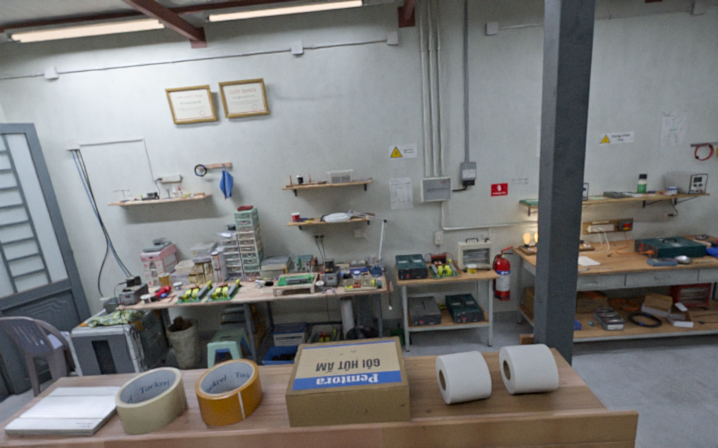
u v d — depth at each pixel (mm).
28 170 3052
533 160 3204
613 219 3319
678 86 3026
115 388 605
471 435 439
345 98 3112
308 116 3157
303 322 3511
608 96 3058
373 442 445
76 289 3366
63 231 3255
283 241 3448
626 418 427
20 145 3000
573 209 683
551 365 503
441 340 3359
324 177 3286
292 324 3491
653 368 2746
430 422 439
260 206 3368
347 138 3196
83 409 560
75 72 3112
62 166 3319
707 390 2484
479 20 2938
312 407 486
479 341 3291
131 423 508
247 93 3088
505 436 438
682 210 3283
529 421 432
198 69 3083
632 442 436
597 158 3187
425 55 3013
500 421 433
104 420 538
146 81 3117
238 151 3247
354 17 2955
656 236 3349
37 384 2981
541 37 2958
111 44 3050
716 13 2885
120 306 2916
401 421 493
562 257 707
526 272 3467
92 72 3109
